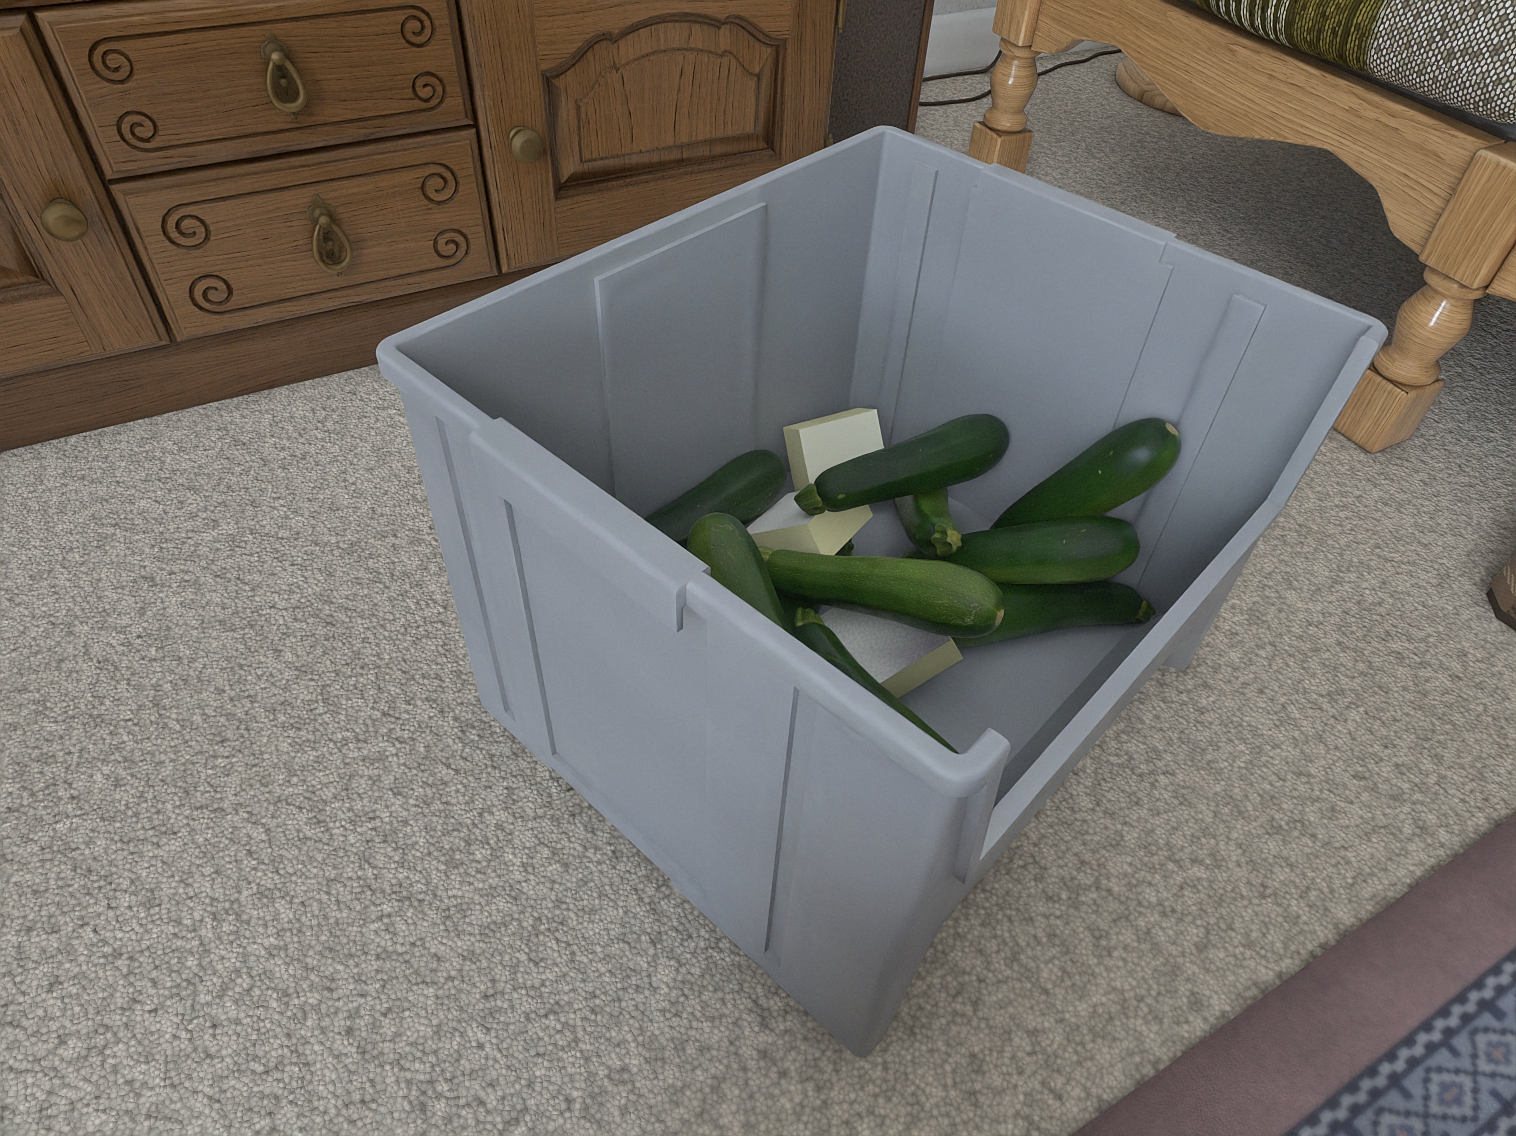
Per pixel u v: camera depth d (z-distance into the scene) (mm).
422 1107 570
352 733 742
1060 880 687
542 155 978
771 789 490
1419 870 706
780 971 614
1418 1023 624
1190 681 815
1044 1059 605
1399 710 805
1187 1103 585
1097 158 1517
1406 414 1007
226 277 911
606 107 978
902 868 440
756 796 507
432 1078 581
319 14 813
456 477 574
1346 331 616
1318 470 1015
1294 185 1485
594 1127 567
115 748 723
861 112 1388
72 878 654
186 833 680
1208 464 728
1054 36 1250
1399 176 940
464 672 786
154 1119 559
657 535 447
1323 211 1429
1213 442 716
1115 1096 592
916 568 692
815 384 890
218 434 971
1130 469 715
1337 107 970
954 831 423
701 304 708
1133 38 1149
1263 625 862
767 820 513
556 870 674
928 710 752
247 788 706
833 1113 578
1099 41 1193
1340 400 617
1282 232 1377
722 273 707
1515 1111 590
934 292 819
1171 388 717
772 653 408
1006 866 692
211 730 737
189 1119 560
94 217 830
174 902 646
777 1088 586
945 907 519
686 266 675
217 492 914
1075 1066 603
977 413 848
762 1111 577
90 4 749
